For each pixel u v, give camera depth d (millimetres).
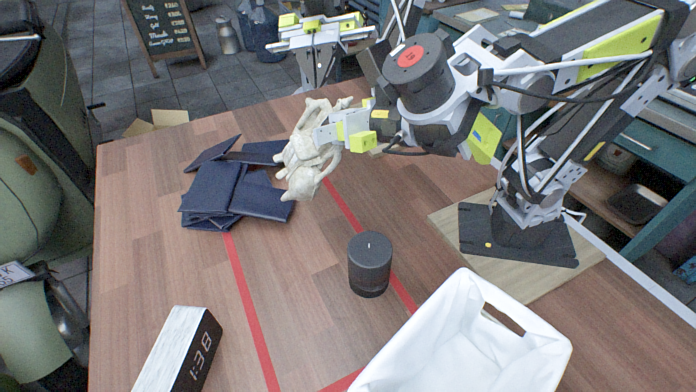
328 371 504
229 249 662
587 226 1462
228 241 676
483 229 654
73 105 1450
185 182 800
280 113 1005
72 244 1247
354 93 1080
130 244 675
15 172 905
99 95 2641
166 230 699
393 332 544
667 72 408
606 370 499
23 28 925
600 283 598
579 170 491
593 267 621
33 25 1436
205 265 638
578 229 687
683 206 1090
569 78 359
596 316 557
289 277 617
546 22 1405
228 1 4265
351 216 717
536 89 339
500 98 325
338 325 553
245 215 670
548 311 564
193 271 629
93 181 1490
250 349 529
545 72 331
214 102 2536
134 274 627
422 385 476
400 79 306
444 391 469
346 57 3050
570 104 486
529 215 544
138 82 2782
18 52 1280
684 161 946
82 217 1191
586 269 612
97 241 682
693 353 514
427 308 422
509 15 1483
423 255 646
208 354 502
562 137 493
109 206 749
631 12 352
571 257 616
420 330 413
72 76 1555
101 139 1876
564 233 644
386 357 382
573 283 599
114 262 646
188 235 689
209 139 919
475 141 365
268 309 574
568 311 563
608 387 484
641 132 1015
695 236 1397
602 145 467
